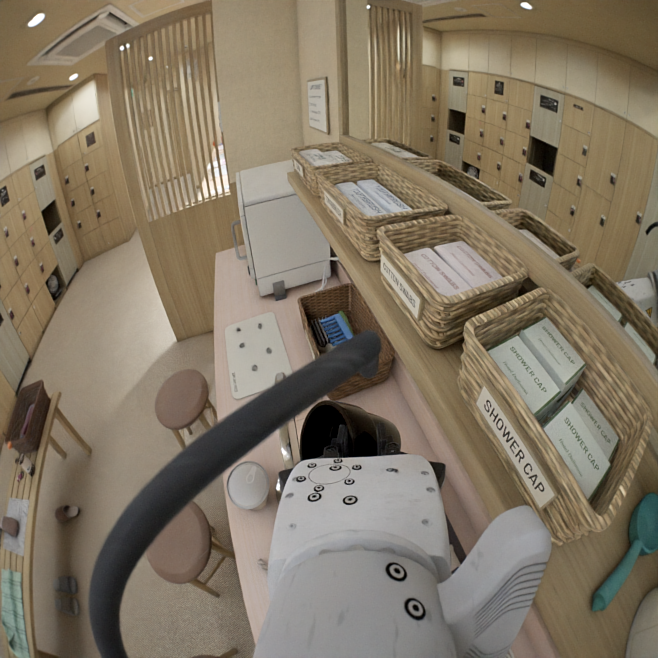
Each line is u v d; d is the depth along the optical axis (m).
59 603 0.498
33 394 0.938
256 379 0.709
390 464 0.171
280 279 0.925
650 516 0.086
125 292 2.550
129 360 1.859
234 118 0.967
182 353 1.912
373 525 0.112
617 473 0.106
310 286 0.983
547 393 0.168
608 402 0.158
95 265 3.167
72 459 1.196
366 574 0.072
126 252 3.287
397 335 0.285
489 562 0.065
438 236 0.335
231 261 1.135
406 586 0.068
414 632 0.051
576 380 0.187
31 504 0.567
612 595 0.064
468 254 0.309
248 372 0.725
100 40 1.252
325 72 0.706
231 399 0.671
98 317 2.271
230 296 0.966
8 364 1.349
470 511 0.435
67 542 0.803
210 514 1.148
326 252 0.935
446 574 0.092
